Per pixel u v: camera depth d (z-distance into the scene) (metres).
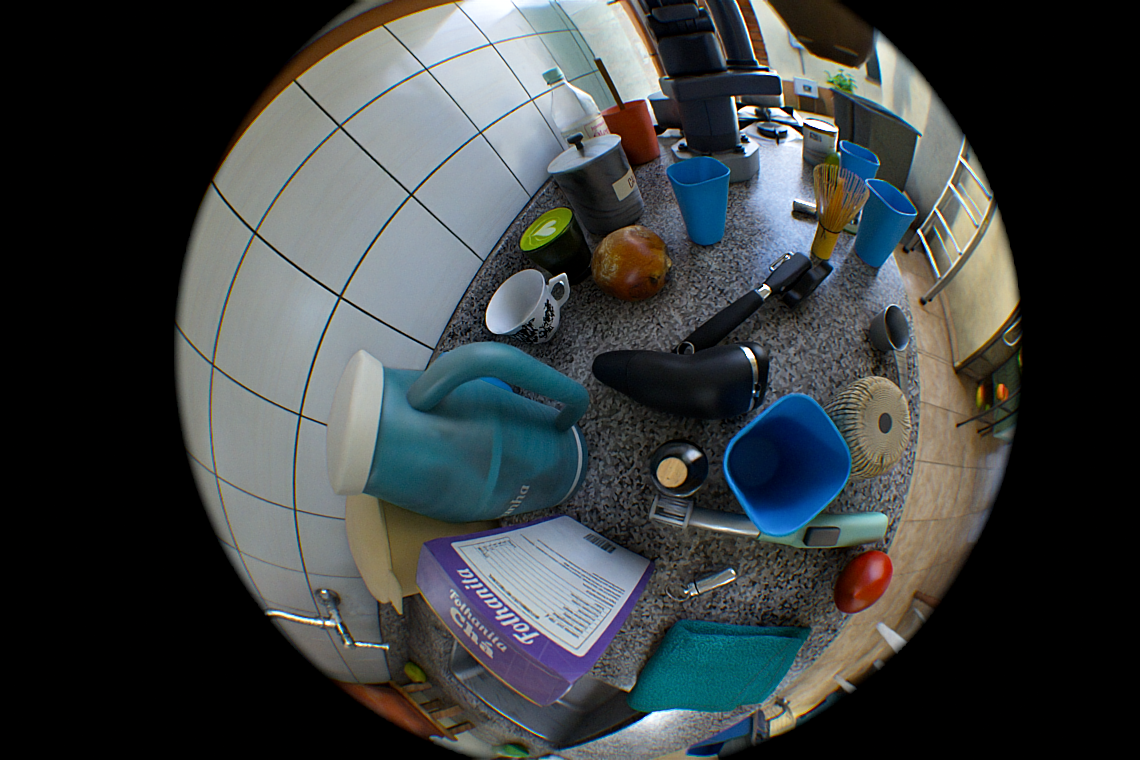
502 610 0.064
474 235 0.303
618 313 0.288
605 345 0.277
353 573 0.138
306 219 0.100
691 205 0.219
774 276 0.188
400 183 0.187
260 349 0.077
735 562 0.134
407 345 0.256
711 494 0.171
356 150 0.116
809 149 0.230
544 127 0.332
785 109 0.363
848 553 0.082
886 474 0.093
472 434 0.117
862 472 0.079
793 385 0.175
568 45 0.262
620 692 0.135
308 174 0.077
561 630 0.063
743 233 0.260
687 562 0.151
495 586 0.079
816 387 0.164
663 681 0.068
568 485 0.193
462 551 0.095
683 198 0.218
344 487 0.057
